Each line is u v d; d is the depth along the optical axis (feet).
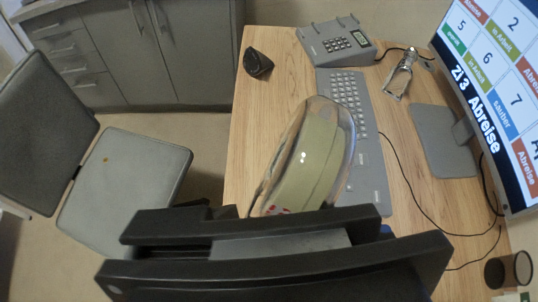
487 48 1.245
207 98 4.207
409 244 0.182
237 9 2.887
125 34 2.841
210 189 4.103
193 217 0.256
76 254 3.314
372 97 2.058
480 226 1.536
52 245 3.304
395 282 0.165
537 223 1.222
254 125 1.823
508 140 1.165
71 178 2.398
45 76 1.733
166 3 2.516
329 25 2.299
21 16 1.989
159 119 4.715
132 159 2.576
